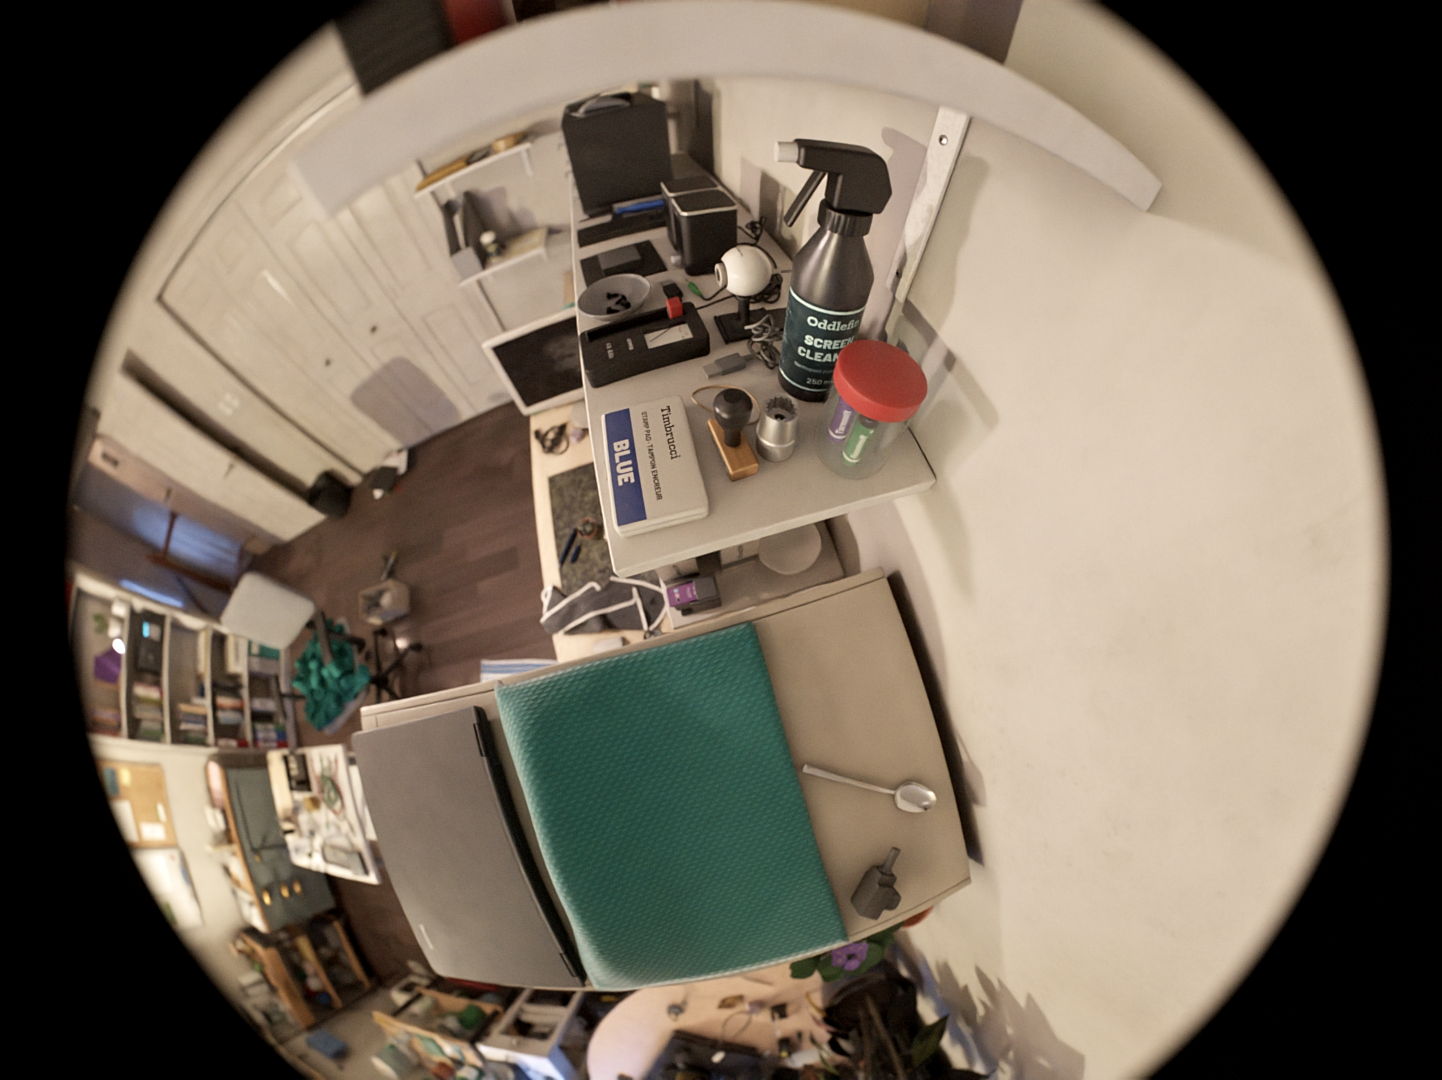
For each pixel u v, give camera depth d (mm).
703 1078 445
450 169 649
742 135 322
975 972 269
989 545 238
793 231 340
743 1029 556
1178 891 58
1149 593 114
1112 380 108
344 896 1062
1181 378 71
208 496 985
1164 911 61
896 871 285
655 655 348
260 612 831
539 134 771
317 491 1718
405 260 996
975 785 298
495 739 329
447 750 301
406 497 1914
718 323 324
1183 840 70
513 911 249
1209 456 69
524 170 891
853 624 365
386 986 834
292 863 828
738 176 396
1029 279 128
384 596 1609
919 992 482
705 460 284
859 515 449
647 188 426
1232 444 56
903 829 300
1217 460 65
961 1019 279
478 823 279
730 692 338
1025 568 206
